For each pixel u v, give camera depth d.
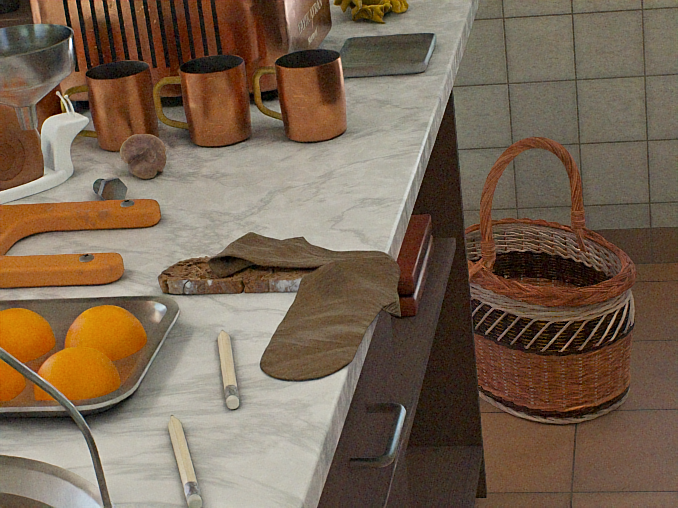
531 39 3.680
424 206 2.776
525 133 3.769
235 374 1.463
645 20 3.624
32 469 1.299
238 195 1.880
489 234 3.159
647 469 3.013
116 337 1.505
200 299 1.622
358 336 1.502
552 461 3.074
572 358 3.122
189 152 2.038
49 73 1.659
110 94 2.034
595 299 3.064
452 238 2.785
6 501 1.292
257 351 1.501
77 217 1.821
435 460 2.908
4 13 3.340
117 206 1.824
